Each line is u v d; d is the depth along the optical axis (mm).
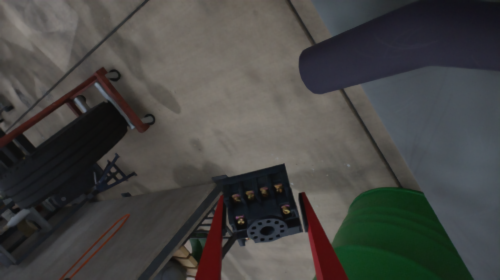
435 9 209
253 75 1665
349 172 1714
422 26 211
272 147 1888
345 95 1487
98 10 1959
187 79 1917
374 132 1509
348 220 1659
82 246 2740
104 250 2413
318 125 1642
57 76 2631
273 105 1711
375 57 233
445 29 205
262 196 252
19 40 2606
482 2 206
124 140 2680
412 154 322
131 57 2053
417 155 320
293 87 1588
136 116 2204
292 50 1479
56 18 2206
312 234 230
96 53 2207
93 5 1956
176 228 2051
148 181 2879
